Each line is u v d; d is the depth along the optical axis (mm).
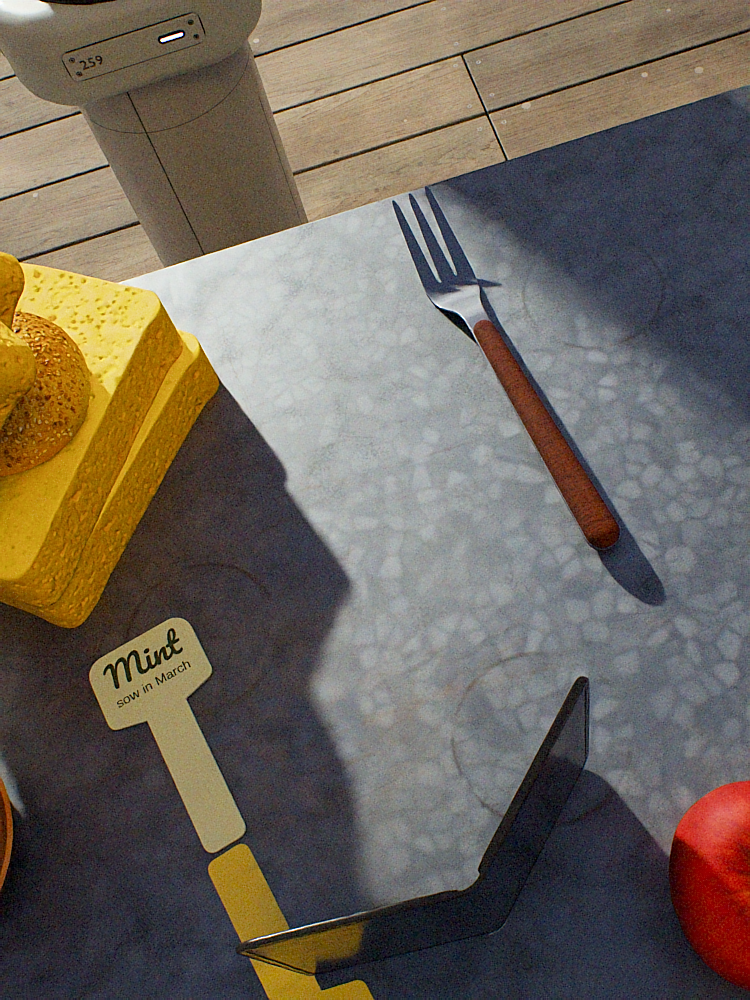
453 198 555
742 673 425
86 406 446
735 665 426
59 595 452
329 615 463
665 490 464
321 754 437
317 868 417
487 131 1751
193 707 455
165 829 434
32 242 1802
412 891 408
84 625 480
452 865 410
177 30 874
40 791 449
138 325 473
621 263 520
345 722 441
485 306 522
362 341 524
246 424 514
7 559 431
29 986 415
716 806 355
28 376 370
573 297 516
